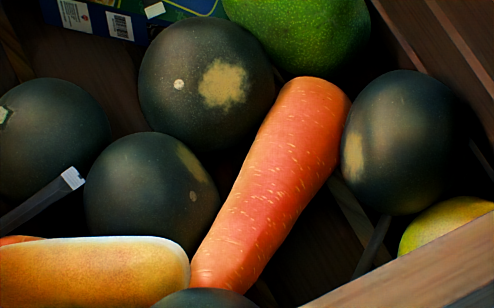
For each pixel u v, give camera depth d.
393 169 0.639
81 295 0.621
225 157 0.740
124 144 0.662
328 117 0.691
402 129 0.635
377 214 0.720
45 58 0.776
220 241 0.635
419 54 0.702
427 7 0.661
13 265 0.639
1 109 0.682
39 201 0.675
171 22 0.743
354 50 0.729
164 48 0.695
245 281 0.632
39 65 0.774
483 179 0.691
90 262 0.619
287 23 0.708
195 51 0.687
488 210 0.646
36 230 0.719
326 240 0.713
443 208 0.656
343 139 0.679
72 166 0.670
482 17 0.601
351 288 0.441
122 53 0.776
